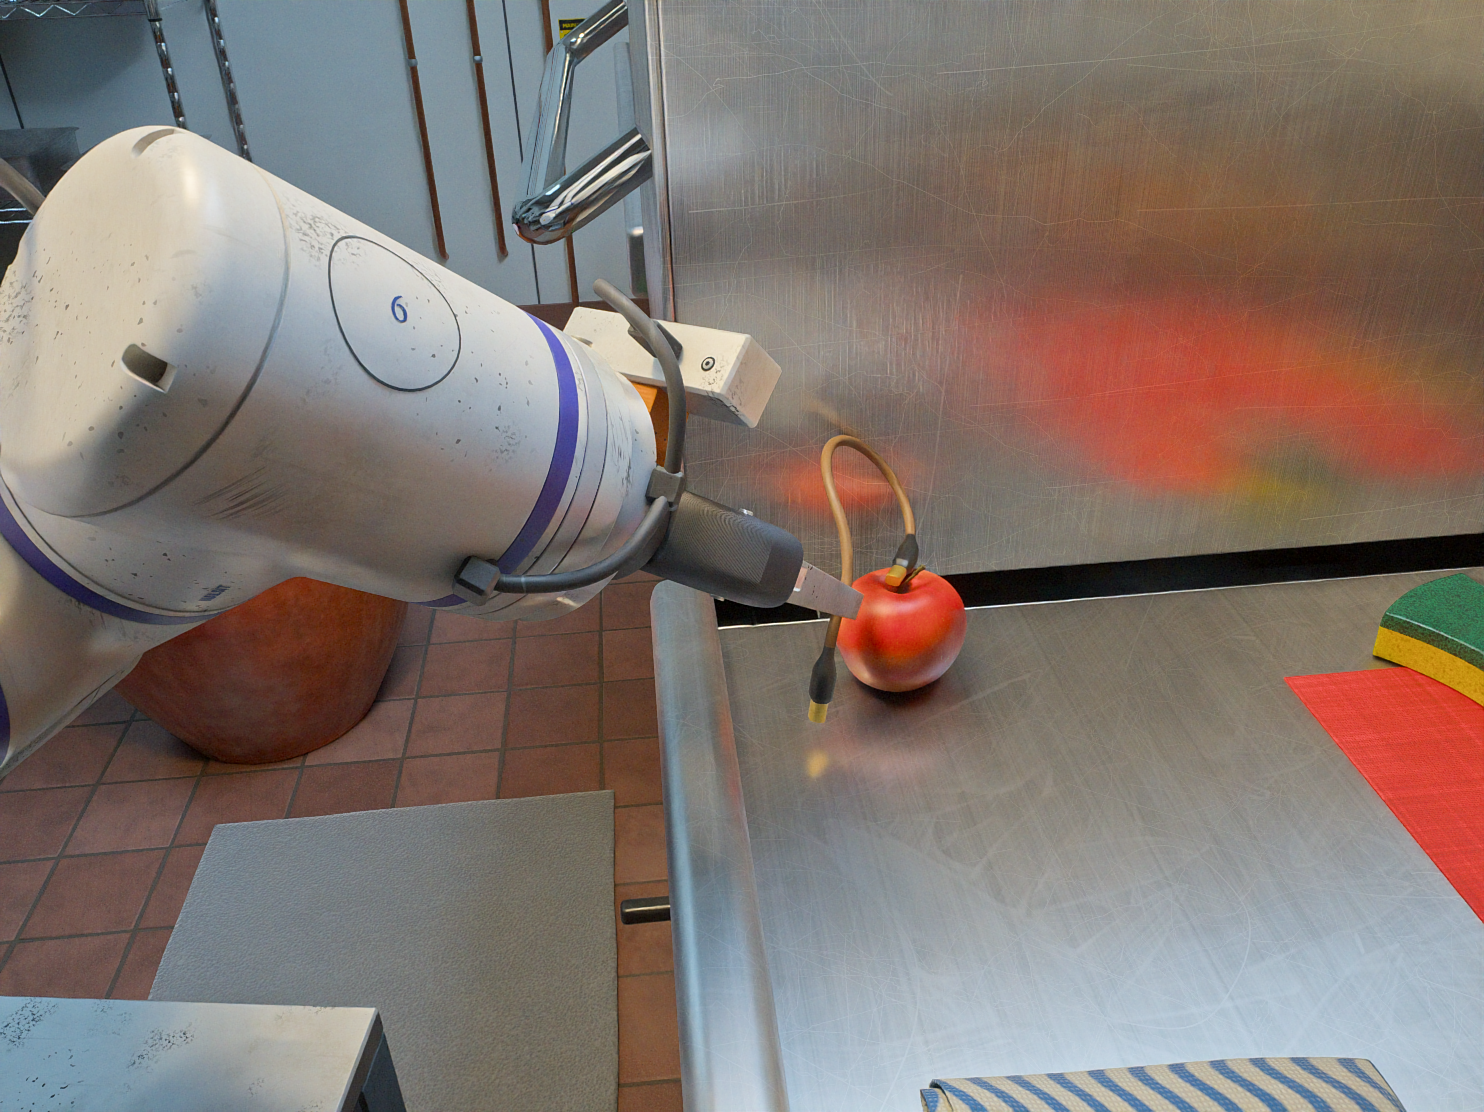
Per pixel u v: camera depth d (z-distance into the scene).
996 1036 0.451
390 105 3.079
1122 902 0.504
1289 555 0.907
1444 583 0.651
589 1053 1.438
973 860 0.527
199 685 1.711
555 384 0.356
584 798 1.818
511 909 1.640
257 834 1.773
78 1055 0.547
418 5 2.968
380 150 3.133
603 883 1.669
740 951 0.439
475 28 2.958
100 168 0.294
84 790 1.884
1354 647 0.652
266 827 1.785
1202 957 0.479
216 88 3.019
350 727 1.984
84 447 0.269
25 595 0.329
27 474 0.282
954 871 0.522
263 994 1.531
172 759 1.941
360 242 0.311
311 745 1.930
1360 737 0.587
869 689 0.633
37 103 2.997
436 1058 1.443
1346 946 0.481
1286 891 0.507
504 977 1.543
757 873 0.524
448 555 0.344
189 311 0.264
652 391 0.432
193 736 1.843
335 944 1.597
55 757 1.954
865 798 0.563
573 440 0.358
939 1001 0.465
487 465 0.334
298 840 1.761
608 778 1.869
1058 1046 0.446
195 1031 0.557
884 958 0.483
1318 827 0.538
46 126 3.026
